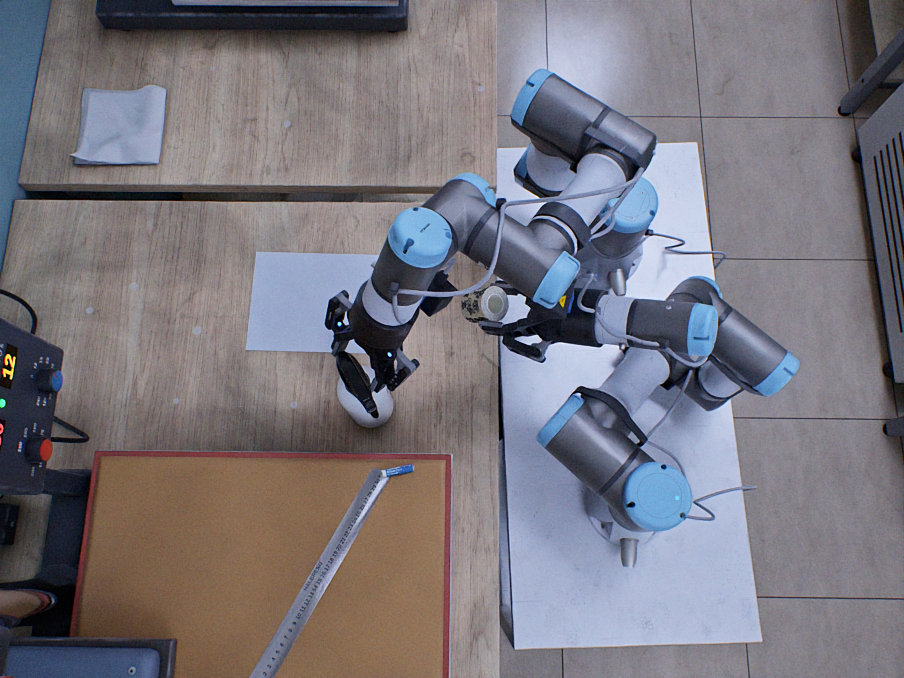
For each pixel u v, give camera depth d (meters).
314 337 1.207
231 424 1.171
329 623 0.974
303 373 1.192
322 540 1.002
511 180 1.338
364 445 1.161
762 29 2.291
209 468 1.029
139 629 0.974
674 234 1.308
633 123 0.893
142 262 1.245
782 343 2.027
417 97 1.324
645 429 1.217
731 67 2.256
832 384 1.996
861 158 2.146
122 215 1.268
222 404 1.180
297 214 1.266
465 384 1.185
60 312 1.222
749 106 2.220
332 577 0.990
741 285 2.072
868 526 1.898
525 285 0.803
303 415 1.174
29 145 1.304
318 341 1.205
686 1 2.320
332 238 1.253
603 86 2.242
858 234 2.109
